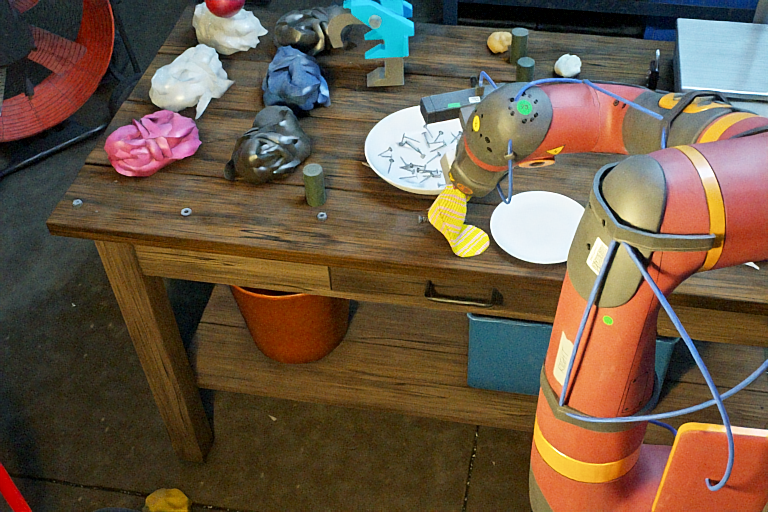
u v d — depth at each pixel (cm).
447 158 124.0
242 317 211.7
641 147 97.8
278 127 157.7
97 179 159.0
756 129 75.9
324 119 169.6
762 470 78.5
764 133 74.0
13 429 217.3
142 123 160.6
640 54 182.3
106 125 291.9
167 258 160.2
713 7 308.5
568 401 82.0
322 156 162.0
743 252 70.5
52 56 275.7
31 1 270.9
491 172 116.8
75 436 215.5
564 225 146.9
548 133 107.0
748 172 69.2
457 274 142.9
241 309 192.4
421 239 146.7
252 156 151.6
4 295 247.8
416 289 153.9
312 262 146.9
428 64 181.6
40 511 201.9
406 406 193.2
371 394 195.6
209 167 160.6
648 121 96.5
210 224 150.3
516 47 177.4
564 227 146.6
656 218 68.1
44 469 209.4
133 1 356.4
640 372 78.0
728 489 81.3
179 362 187.0
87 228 150.7
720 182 68.6
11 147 287.8
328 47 183.8
